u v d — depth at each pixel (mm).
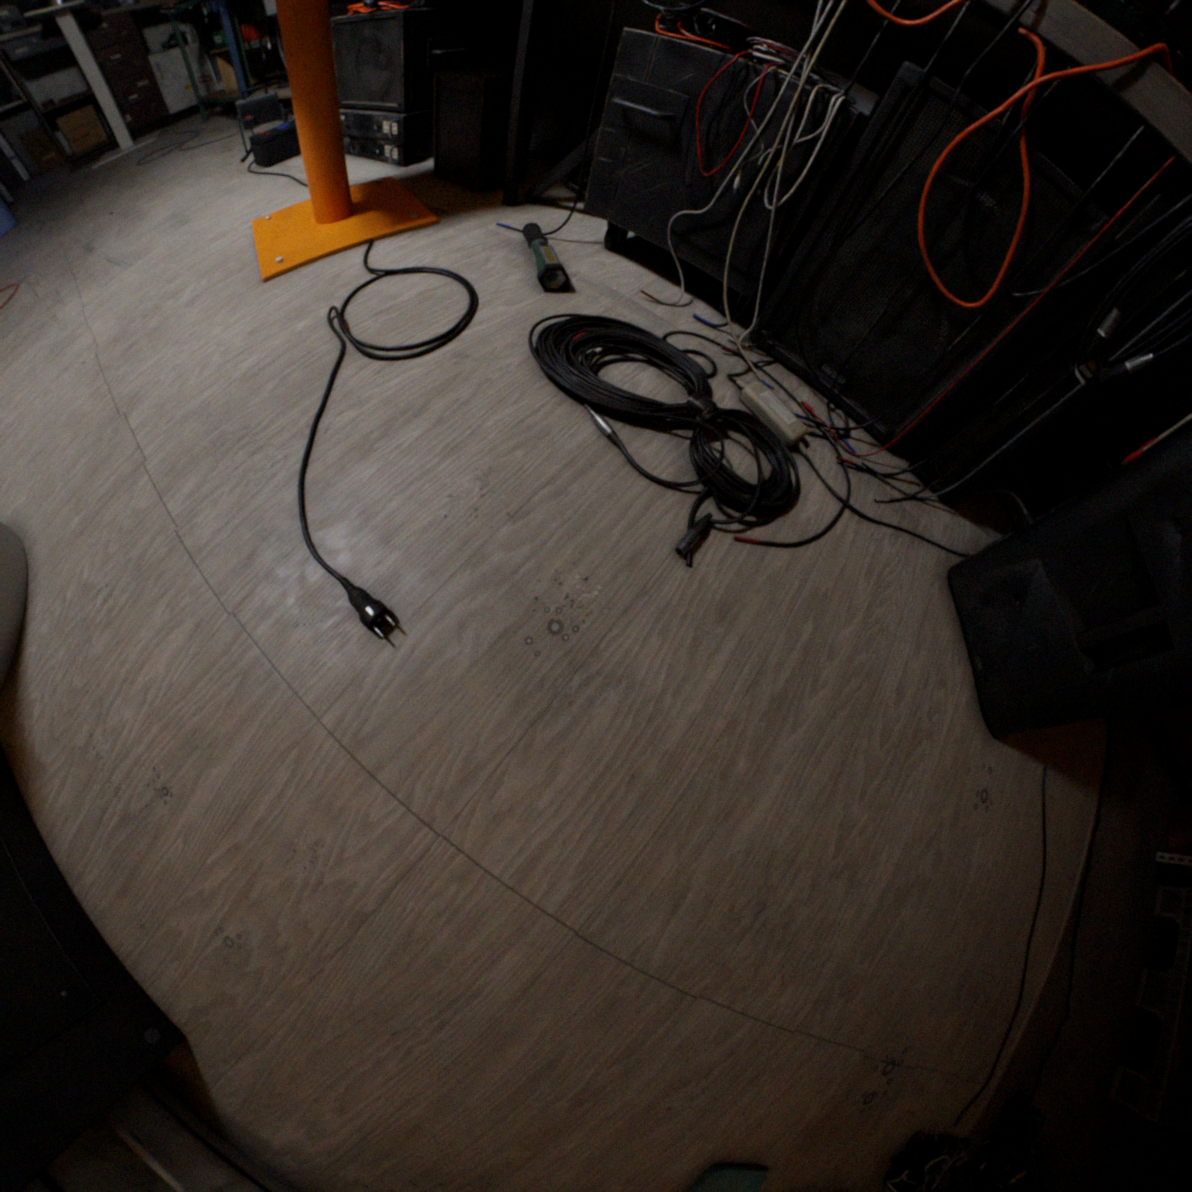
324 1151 190
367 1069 272
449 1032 321
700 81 412
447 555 529
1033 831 542
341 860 378
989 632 589
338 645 463
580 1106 298
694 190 591
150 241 677
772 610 589
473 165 825
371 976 331
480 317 693
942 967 423
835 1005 391
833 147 404
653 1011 371
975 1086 310
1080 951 442
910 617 641
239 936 304
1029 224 312
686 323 790
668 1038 356
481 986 354
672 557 588
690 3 562
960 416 642
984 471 660
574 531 573
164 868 304
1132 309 262
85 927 213
